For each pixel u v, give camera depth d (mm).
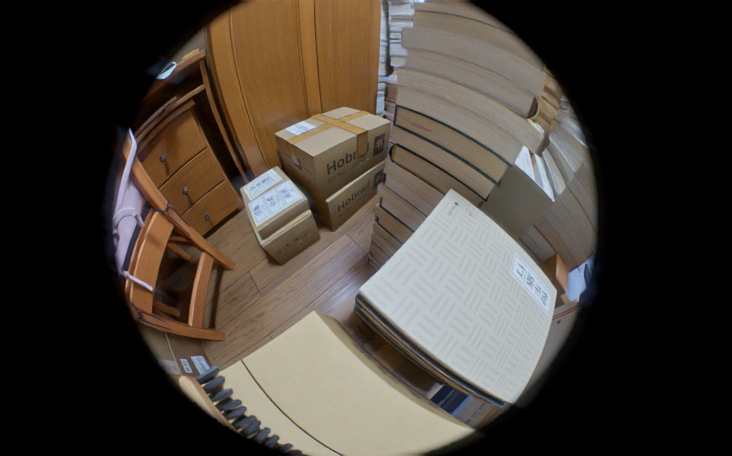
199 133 363
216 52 174
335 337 113
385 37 579
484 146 125
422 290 102
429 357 85
